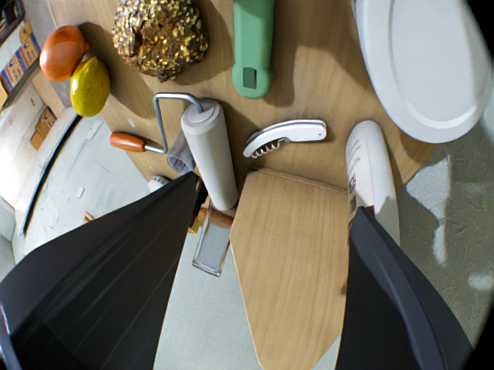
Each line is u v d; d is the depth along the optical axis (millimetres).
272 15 96
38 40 743
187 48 124
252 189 247
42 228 934
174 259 62
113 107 266
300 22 101
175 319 769
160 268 52
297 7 93
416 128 55
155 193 51
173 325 753
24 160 1870
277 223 221
